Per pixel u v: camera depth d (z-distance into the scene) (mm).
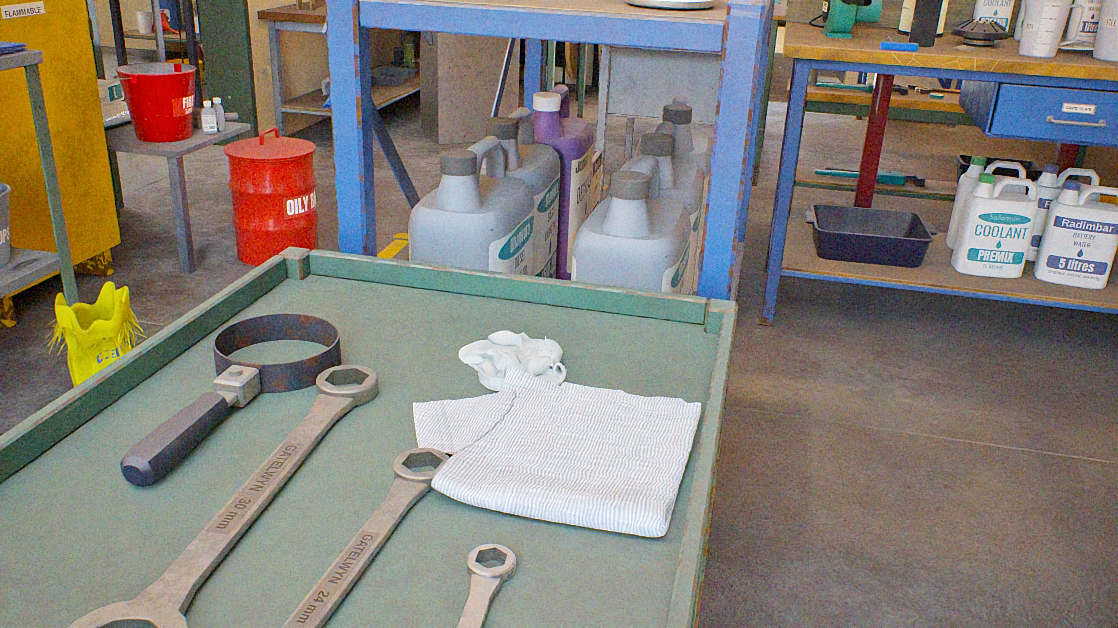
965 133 5792
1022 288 2815
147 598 511
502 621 518
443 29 957
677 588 511
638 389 773
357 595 533
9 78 2595
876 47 2642
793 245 3096
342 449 672
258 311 886
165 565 550
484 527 595
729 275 979
